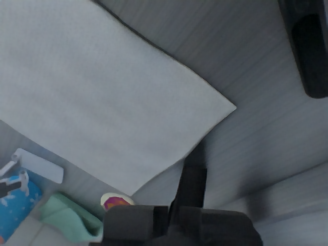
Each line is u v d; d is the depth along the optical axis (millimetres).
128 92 338
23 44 335
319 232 300
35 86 378
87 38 303
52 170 516
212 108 317
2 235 507
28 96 397
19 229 706
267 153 346
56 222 642
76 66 334
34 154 506
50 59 339
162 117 350
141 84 324
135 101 345
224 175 397
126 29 281
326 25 226
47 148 472
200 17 258
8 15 313
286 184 357
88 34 299
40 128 440
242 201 409
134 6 268
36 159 505
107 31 289
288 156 340
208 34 266
